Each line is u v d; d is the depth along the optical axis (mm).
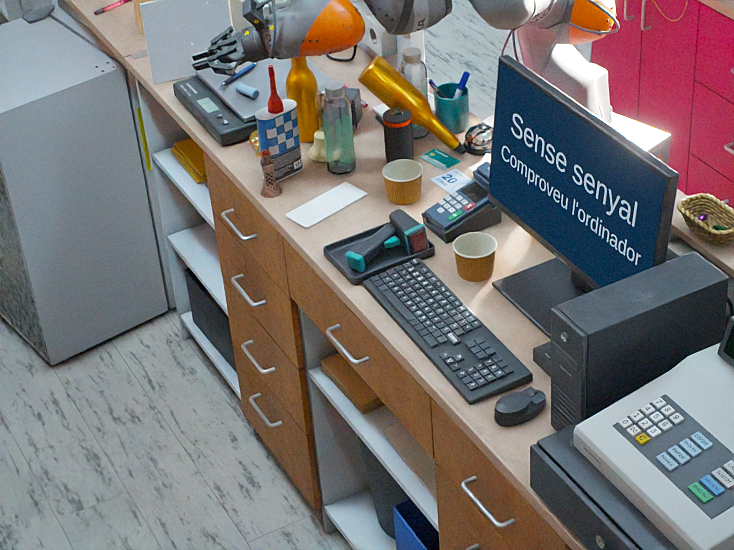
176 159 4086
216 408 4244
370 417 3350
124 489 4002
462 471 2789
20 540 3876
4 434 4216
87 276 4358
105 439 4169
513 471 2590
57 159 4116
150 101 4037
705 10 4150
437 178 3369
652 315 2504
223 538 3830
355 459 3730
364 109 3646
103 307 4445
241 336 3843
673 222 2833
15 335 4585
